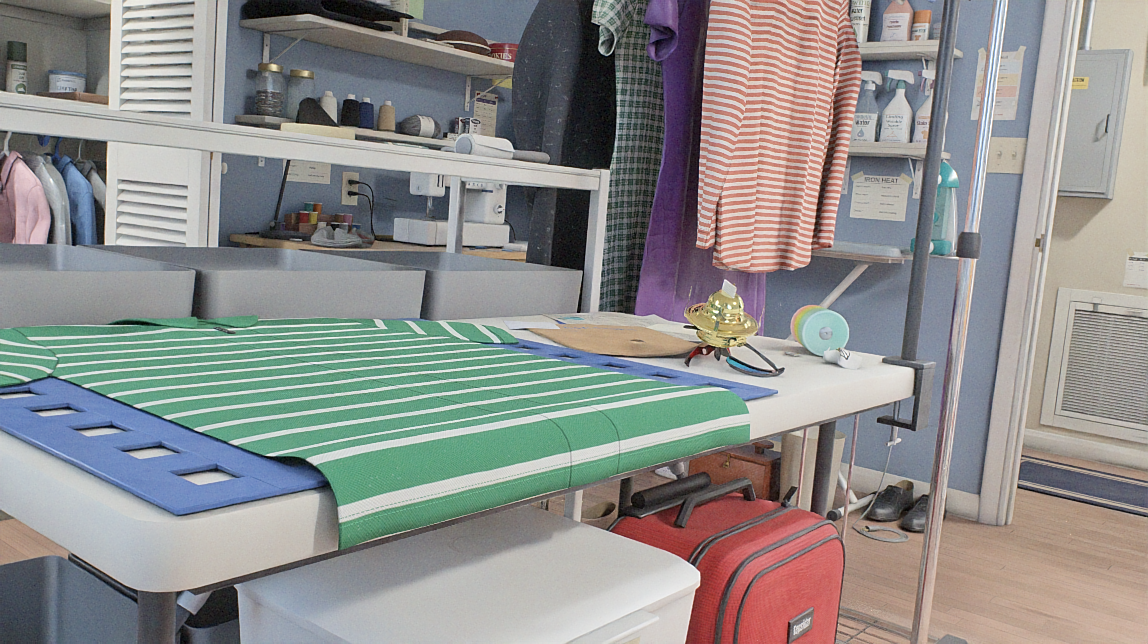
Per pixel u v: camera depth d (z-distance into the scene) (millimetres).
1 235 3082
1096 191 4249
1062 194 4337
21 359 913
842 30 2084
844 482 3307
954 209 3020
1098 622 2505
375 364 1033
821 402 1191
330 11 2887
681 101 1888
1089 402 4386
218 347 1062
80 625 1494
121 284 1181
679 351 1327
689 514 1273
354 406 833
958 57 3279
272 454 669
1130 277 4265
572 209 2112
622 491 1755
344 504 626
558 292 1814
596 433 829
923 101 3376
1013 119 3194
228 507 585
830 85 2079
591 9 2043
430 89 3730
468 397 905
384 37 3086
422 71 3689
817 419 1189
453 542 1090
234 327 1197
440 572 1001
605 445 832
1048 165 3138
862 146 3341
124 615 1411
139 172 2809
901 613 2457
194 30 2633
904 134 3306
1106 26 4286
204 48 2612
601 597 977
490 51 3537
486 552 1067
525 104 2022
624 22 1931
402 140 3473
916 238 1430
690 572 1079
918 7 3375
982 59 3249
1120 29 4253
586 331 1493
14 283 1088
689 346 1377
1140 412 4258
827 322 1456
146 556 555
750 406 1055
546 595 964
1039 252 3171
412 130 3556
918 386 1420
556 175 1754
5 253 1429
